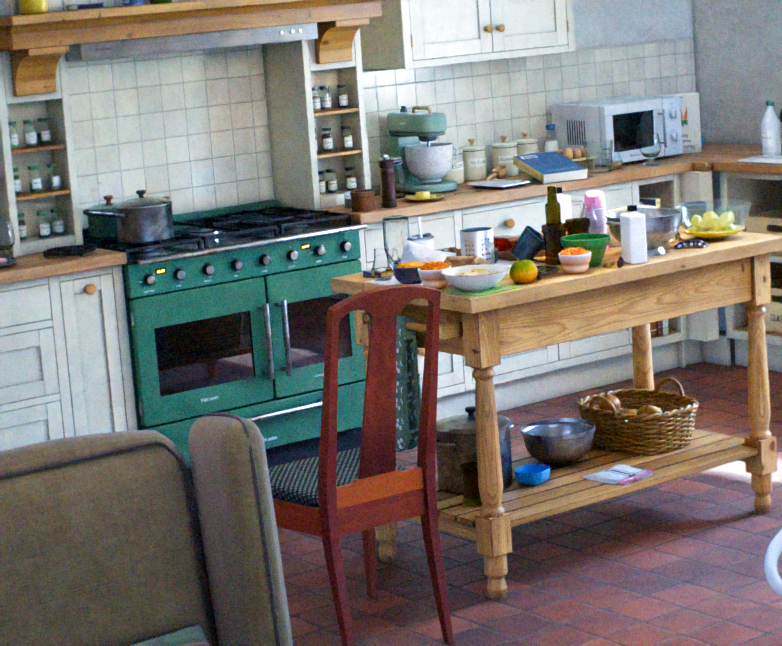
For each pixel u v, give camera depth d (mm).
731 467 6827
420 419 5175
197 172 7588
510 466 5952
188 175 7565
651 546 5981
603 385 8288
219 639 3386
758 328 6128
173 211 7540
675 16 9068
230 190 7686
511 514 5639
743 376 8270
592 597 5542
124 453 3304
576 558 5917
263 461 3231
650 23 8976
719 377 8285
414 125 7832
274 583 3220
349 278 5863
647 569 5758
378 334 4981
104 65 7299
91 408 6773
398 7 7722
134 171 7420
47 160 7024
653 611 5383
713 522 6183
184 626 3324
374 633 5371
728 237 6152
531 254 5881
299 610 5614
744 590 5500
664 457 6167
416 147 7799
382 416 5070
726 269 6012
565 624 5331
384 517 5145
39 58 6722
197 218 7546
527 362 7952
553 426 6285
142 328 6813
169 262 6858
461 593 5664
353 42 7623
